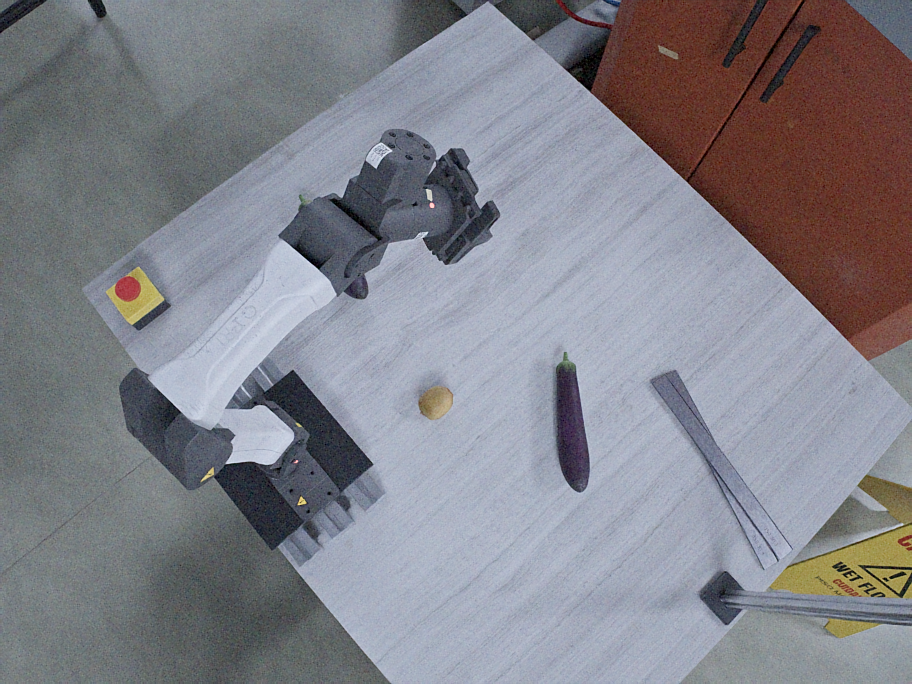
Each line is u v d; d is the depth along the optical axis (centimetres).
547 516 111.2
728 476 113.5
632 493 112.8
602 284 123.3
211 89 214.9
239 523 177.4
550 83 135.2
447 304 120.8
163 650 167.0
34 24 220.3
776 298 124.2
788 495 113.9
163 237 121.9
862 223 127.1
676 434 116.0
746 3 116.6
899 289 129.4
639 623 106.9
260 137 210.5
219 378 63.8
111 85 214.0
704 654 105.9
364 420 114.2
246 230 123.0
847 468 115.6
